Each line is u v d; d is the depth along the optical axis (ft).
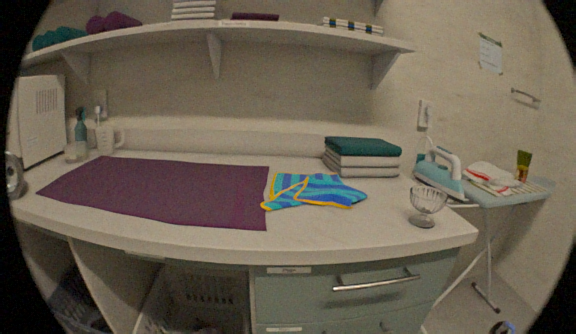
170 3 2.709
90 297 2.900
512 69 3.537
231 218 1.679
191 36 2.541
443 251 1.707
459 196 2.484
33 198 1.329
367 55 3.224
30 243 1.735
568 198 2.912
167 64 2.940
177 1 2.176
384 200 2.196
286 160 3.199
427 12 3.124
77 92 2.791
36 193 1.403
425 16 3.140
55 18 2.324
